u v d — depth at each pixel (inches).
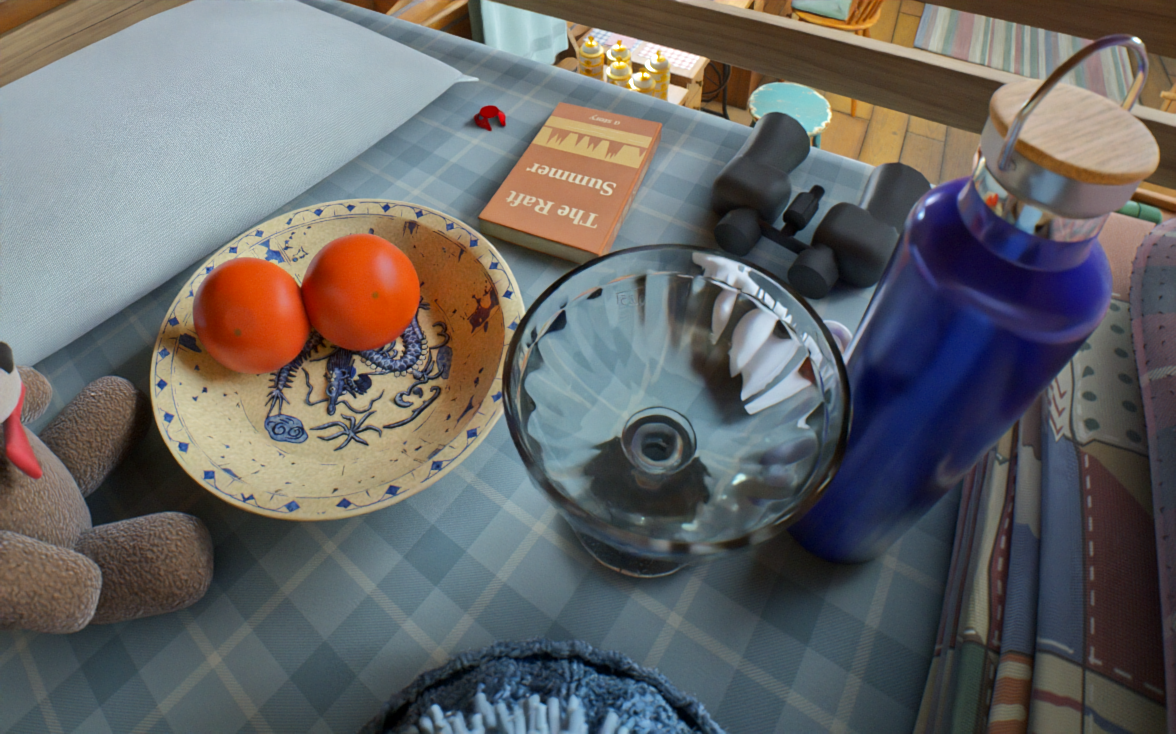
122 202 18.70
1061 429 8.66
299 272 19.36
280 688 9.71
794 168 19.77
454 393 15.05
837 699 8.05
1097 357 9.50
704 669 9.03
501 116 26.06
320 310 15.69
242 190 20.69
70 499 11.39
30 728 8.90
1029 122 5.79
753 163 18.95
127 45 27.59
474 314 16.82
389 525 12.72
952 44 112.30
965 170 83.52
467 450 12.37
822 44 21.02
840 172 19.96
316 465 13.72
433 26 60.63
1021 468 8.84
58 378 17.00
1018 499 8.42
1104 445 8.07
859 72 20.38
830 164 20.42
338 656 10.22
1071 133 5.49
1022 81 6.41
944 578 9.20
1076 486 7.74
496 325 15.75
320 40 25.93
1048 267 5.75
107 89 24.11
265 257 19.24
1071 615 6.29
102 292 17.55
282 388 15.90
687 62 72.25
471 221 21.44
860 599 9.36
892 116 98.21
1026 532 7.86
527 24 64.99
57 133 21.42
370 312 15.72
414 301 16.61
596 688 7.22
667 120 24.45
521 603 10.80
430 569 11.71
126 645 10.41
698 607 10.03
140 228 18.58
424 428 14.34
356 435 14.45
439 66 25.85
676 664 9.22
